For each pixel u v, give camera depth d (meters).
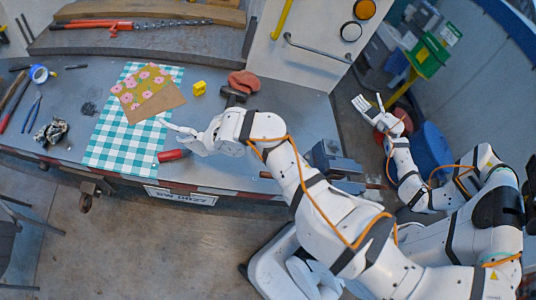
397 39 1.704
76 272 1.085
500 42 0.671
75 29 0.980
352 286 0.489
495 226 0.122
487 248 0.118
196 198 0.868
